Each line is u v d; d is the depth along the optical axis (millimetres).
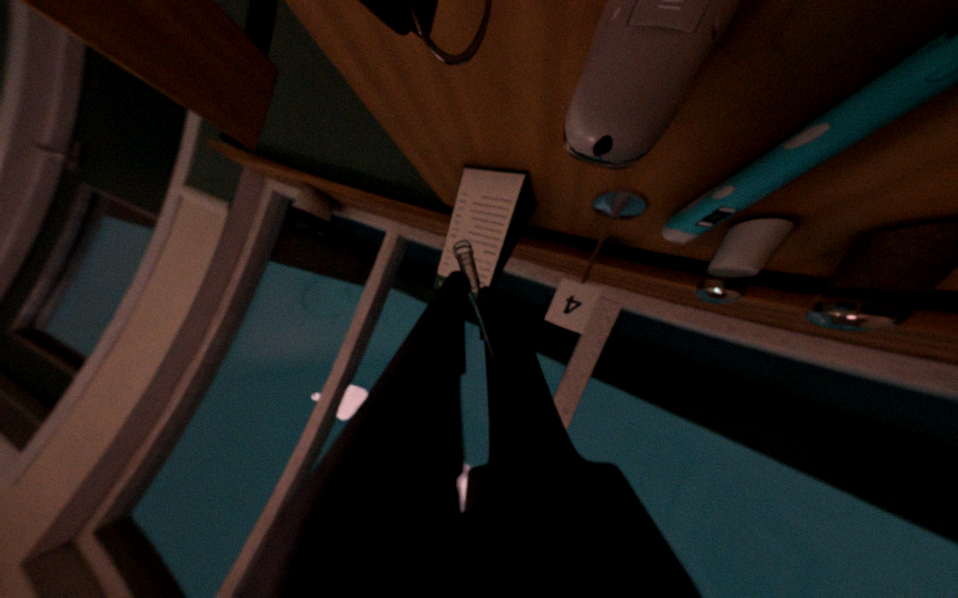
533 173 290
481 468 66
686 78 108
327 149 769
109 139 1317
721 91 165
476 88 218
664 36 107
